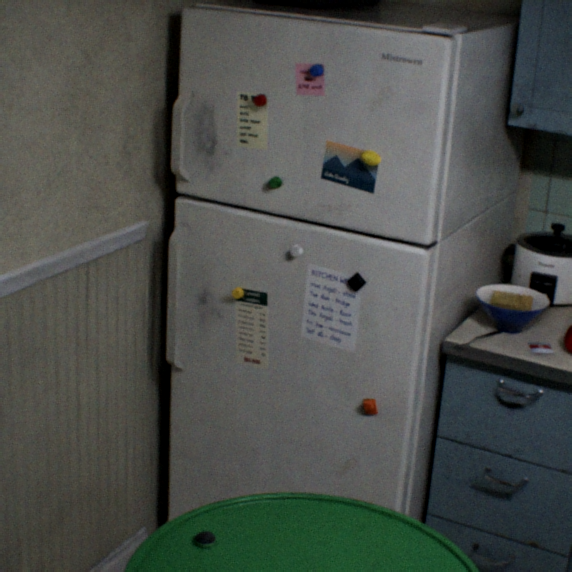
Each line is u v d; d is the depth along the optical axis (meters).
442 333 2.671
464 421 2.692
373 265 2.521
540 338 2.661
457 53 2.351
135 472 2.991
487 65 2.543
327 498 1.925
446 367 2.676
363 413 2.646
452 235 2.577
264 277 2.679
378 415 2.627
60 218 2.459
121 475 2.928
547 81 2.650
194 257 2.768
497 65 2.614
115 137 2.580
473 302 2.862
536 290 2.838
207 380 2.858
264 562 1.737
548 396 2.562
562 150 2.992
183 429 2.947
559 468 2.599
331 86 2.447
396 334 2.541
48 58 2.299
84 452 2.745
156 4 2.607
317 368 2.676
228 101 2.592
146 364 2.925
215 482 2.944
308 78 2.469
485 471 2.680
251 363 2.770
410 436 2.619
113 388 2.805
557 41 2.610
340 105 2.450
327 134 2.486
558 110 2.656
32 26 2.230
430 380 2.666
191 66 2.616
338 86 2.439
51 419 2.589
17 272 2.336
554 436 2.582
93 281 2.626
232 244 2.699
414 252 2.461
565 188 3.017
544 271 2.830
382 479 2.672
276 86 2.517
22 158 2.296
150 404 2.988
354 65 2.405
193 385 2.886
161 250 2.872
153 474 3.082
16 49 2.202
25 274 2.360
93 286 2.631
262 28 2.492
